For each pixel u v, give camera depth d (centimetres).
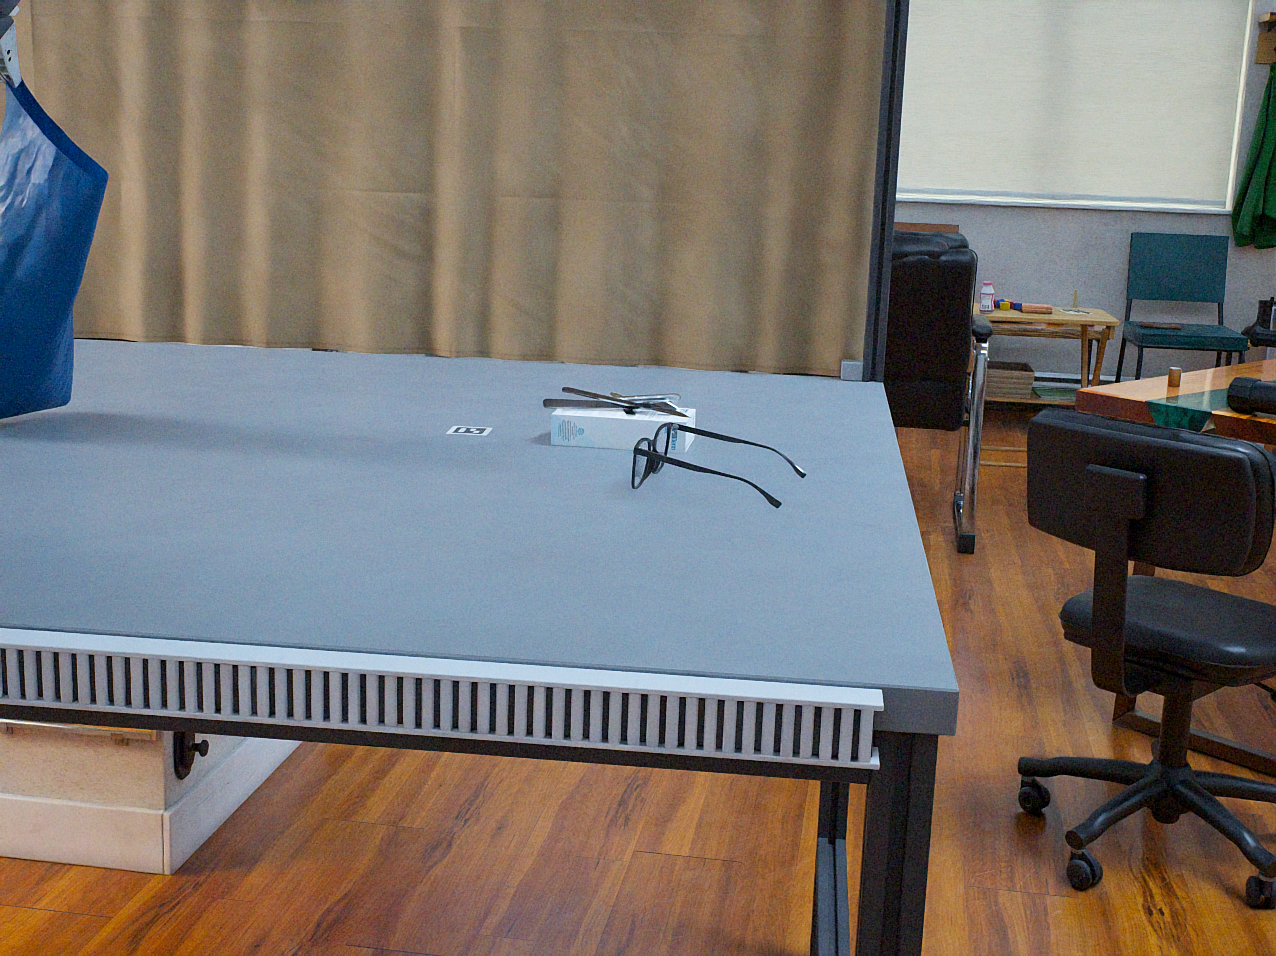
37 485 151.0
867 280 229.6
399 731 106.4
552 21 226.3
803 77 224.0
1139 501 254.2
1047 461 270.3
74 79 235.9
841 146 226.0
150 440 172.6
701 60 225.5
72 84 236.0
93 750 268.1
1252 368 362.5
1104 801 312.0
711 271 230.4
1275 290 713.7
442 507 147.9
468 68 228.7
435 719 106.3
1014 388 690.2
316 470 161.1
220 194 237.1
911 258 466.8
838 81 224.4
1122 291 724.6
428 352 240.0
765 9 223.1
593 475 163.1
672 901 266.3
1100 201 725.9
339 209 236.3
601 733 105.0
